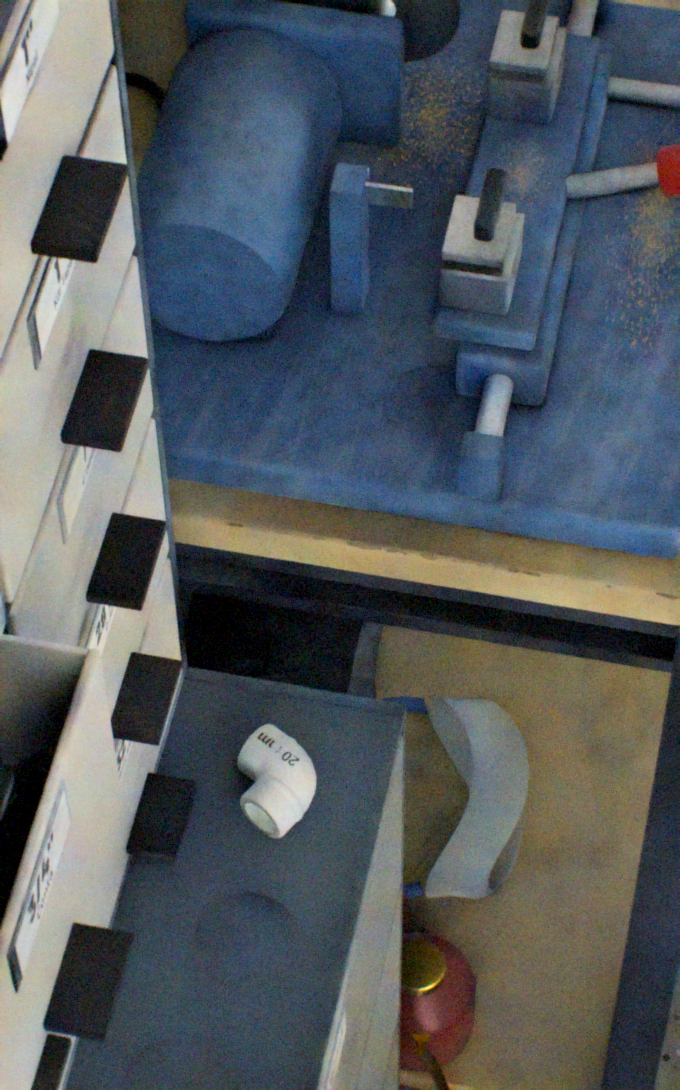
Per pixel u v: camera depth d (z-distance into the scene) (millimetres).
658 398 1302
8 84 854
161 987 1256
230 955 1266
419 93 1426
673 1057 2079
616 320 1331
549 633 1423
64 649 976
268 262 1254
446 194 1383
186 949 1268
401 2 1344
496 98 1331
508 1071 1837
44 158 918
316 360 1319
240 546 1312
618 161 1395
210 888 1287
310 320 1334
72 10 923
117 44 998
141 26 1502
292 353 1322
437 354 1320
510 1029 1856
